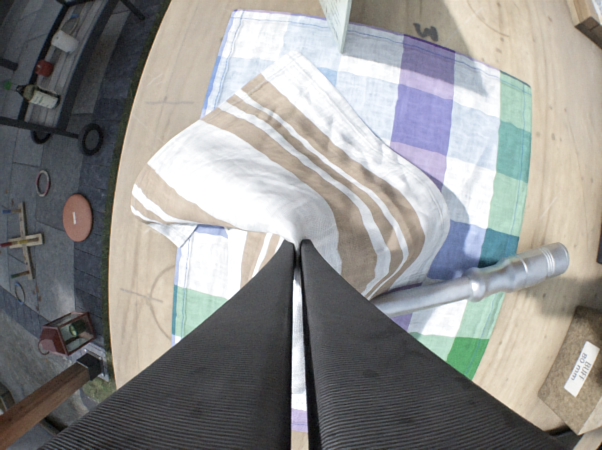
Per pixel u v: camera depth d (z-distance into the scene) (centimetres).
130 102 103.0
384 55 17.4
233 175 10.8
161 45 18.2
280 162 12.6
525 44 16.6
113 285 20.0
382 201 12.9
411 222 13.1
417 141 17.9
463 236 18.3
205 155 12.7
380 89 17.7
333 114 17.6
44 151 107.6
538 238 18.0
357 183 13.5
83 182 107.5
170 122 18.7
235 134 14.4
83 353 115.8
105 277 110.1
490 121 17.4
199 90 18.4
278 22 17.6
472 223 18.1
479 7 16.6
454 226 18.2
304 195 10.4
